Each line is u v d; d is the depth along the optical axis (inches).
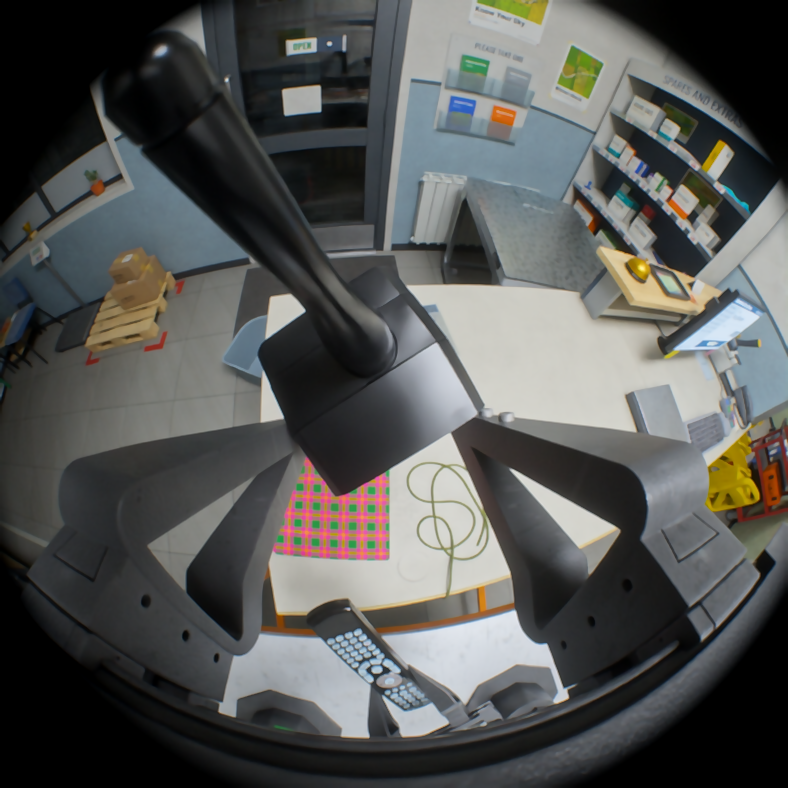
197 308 66.41
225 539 2.17
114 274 48.78
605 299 26.66
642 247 45.86
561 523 19.39
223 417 55.36
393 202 65.81
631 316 30.28
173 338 61.79
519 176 59.63
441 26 23.50
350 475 2.74
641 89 25.52
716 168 19.51
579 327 28.48
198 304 67.00
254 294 69.64
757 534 33.77
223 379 58.94
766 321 22.83
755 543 31.33
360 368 2.31
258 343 60.20
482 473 3.02
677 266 43.00
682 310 24.13
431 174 58.90
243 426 2.68
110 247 48.82
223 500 48.29
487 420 2.91
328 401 2.78
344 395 2.77
